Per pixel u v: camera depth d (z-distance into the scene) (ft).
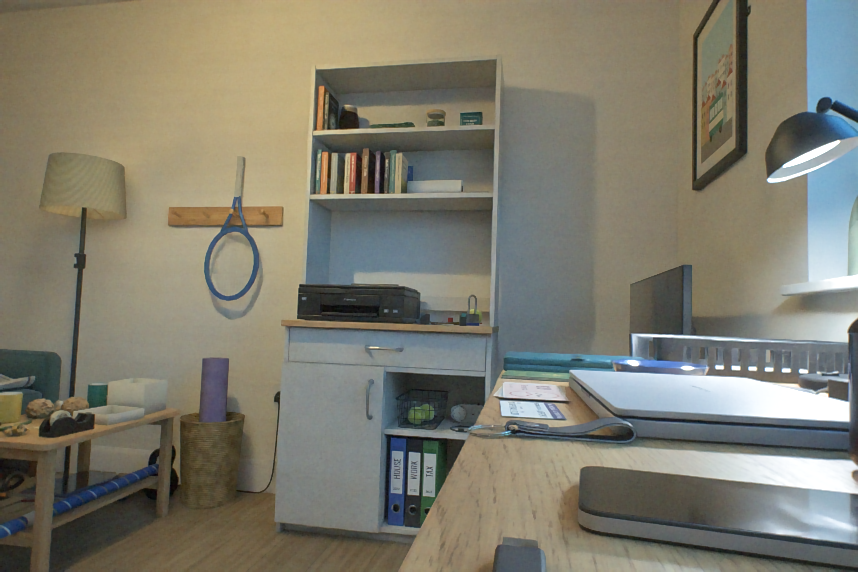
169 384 8.521
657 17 7.467
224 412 7.692
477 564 0.587
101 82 9.095
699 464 1.050
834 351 2.683
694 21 6.691
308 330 6.702
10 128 9.386
